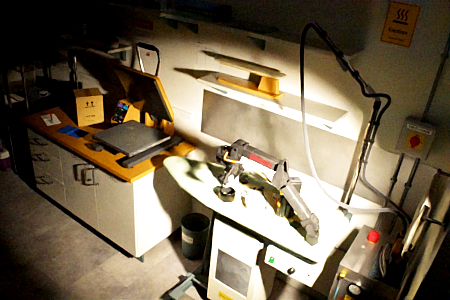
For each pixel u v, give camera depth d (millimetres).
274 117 2332
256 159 1762
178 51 2597
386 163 2018
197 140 2785
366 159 1936
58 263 2680
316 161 2267
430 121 1816
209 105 2599
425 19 1673
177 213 2934
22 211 3137
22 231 2924
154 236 2776
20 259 2665
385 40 1807
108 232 2782
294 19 2041
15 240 2826
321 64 2043
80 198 2856
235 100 2458
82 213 2923
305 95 2163
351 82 1982
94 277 2608
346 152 2134
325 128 2162
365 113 1996
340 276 1695
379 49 1840
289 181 1757
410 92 1825
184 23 2307
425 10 1659
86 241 2915
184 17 2190
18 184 3469
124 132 2599
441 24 1641
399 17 1733
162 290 2577
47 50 3433
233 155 1803
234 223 2084
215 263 2270
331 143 2169
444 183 1872
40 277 2545
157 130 2678
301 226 1919
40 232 2940
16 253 2710
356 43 1896
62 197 3035
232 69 2391
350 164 2145
